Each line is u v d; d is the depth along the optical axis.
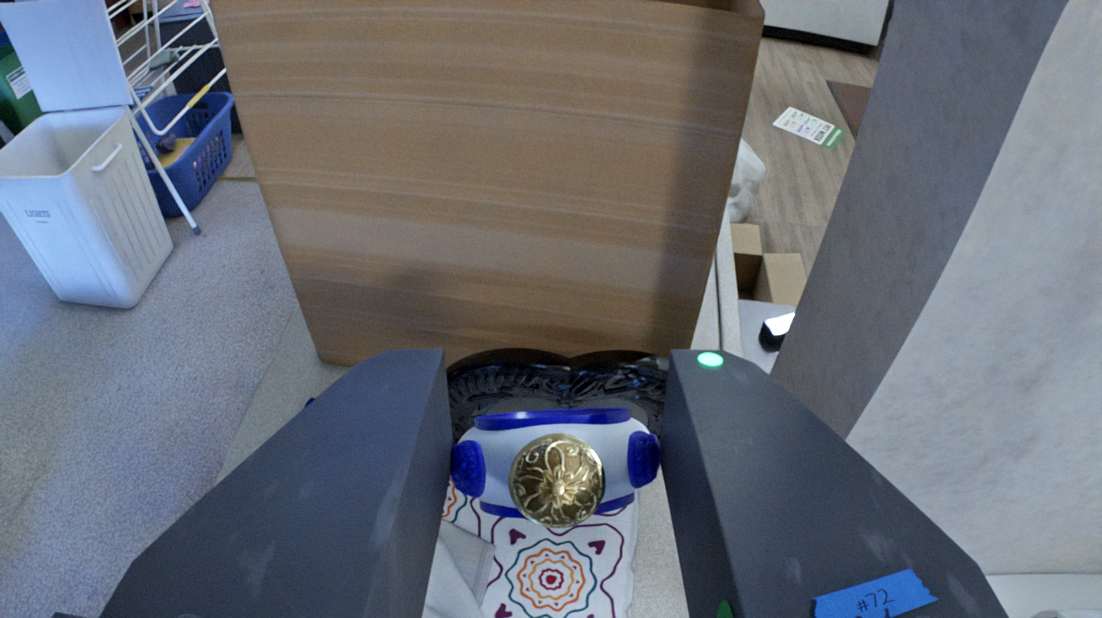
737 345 0.581
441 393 0.118
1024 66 0.138
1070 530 0.310
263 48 0.341
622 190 0.375
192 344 1.772
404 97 0.354
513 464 0.104
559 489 0.095
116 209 1.703
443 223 0.419
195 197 2.183
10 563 1.266
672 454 0.116
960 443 0.255
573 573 0.439
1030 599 0.347
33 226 1.611
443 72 0.338
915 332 0.210
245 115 0.378
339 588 0.070
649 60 0.313
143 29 3.598
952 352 0.215
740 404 0.104
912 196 0.215
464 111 0.355
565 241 0.412
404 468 0.090
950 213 0.185
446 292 0.466
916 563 0.071
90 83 1.627
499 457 0.120
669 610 0.421
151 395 1.644
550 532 0.461
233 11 0.324
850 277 0.277
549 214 0.398
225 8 0.322
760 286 1.818
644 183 0.369
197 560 0.072
